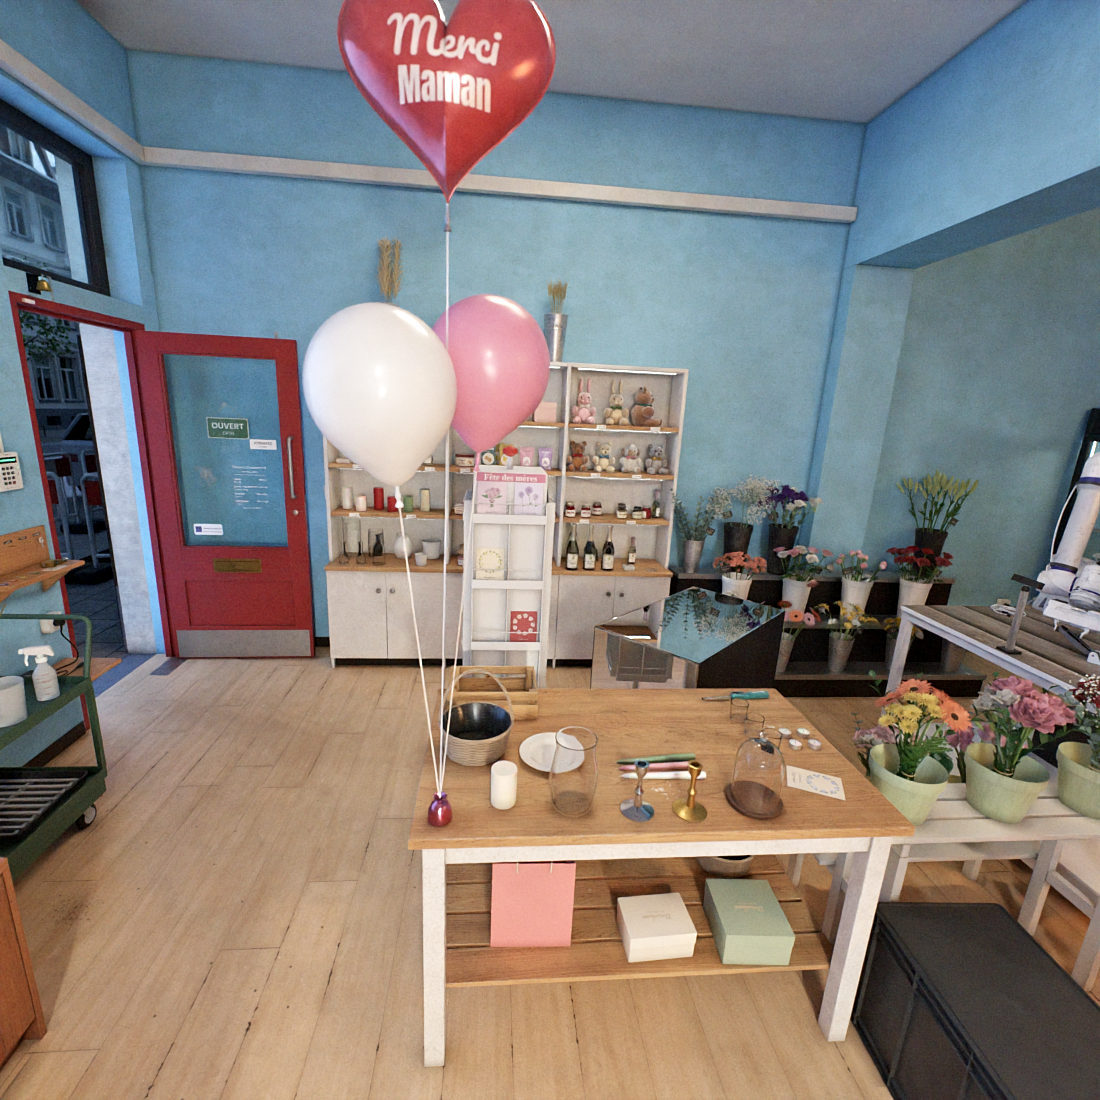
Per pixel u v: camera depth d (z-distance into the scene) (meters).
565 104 3.451
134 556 3.765
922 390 4.095
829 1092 1.531
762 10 2.670
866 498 4.109
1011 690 1.663
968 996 1.379
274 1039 1.597
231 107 3.310
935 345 4.020
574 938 1.706
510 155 3.495
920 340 4.002
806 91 3.301
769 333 3.900
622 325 3.804
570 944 1.686
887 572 4.231
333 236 3.523
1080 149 2.283
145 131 3.303
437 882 1.395
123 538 3.730
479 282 3.661
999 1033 1.298
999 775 1.668
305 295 3.593
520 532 2.103
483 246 3.610
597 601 3.880
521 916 1.641
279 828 2.386
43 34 2.618
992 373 4.108
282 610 3.883
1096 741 1.732
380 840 2.345
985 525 4.411
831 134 3.619
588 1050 1.606
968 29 2.732
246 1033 1.609
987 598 4.577
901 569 3.918
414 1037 1.618
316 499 3.920
